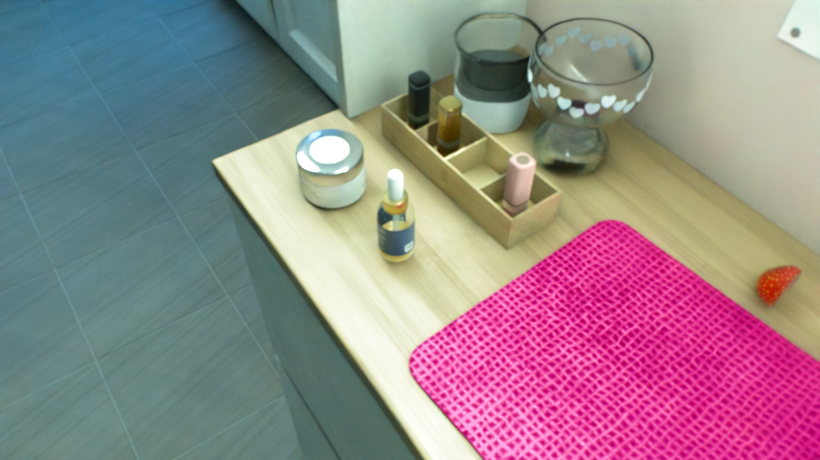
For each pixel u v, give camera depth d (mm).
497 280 586
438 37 728
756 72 572
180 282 1591
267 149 700
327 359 639
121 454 1324
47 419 1375
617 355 533
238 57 2172
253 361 1451
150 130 1944
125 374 1436
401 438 526
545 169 675
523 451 484
